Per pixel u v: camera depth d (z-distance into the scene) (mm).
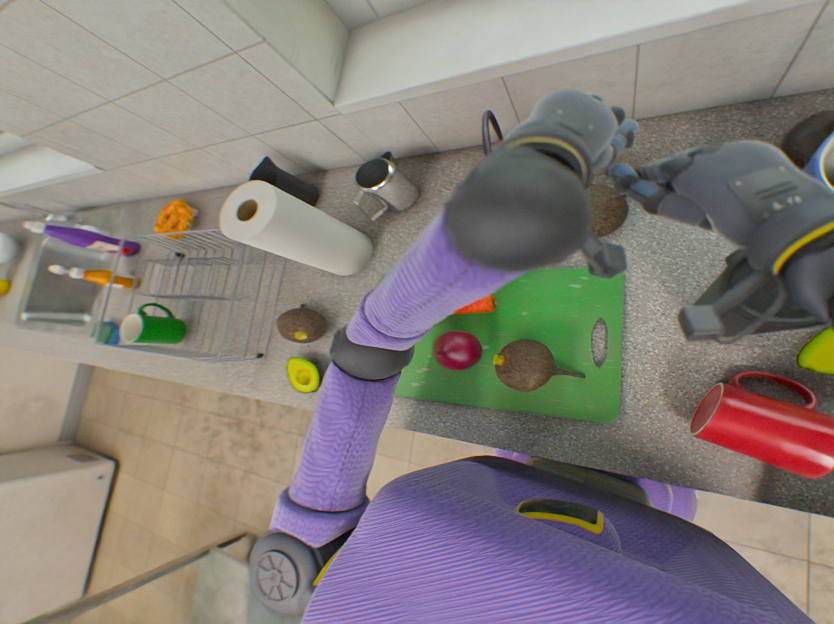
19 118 704
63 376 2614
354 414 406
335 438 406
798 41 395
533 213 166
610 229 494
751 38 396
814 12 362
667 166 265
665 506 808
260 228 508
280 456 1860
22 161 1109
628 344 497
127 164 866
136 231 1090
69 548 2191
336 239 615
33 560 2055
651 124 535
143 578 1450
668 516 556
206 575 1664
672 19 381
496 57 463
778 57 417
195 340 884
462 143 648
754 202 234
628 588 291
